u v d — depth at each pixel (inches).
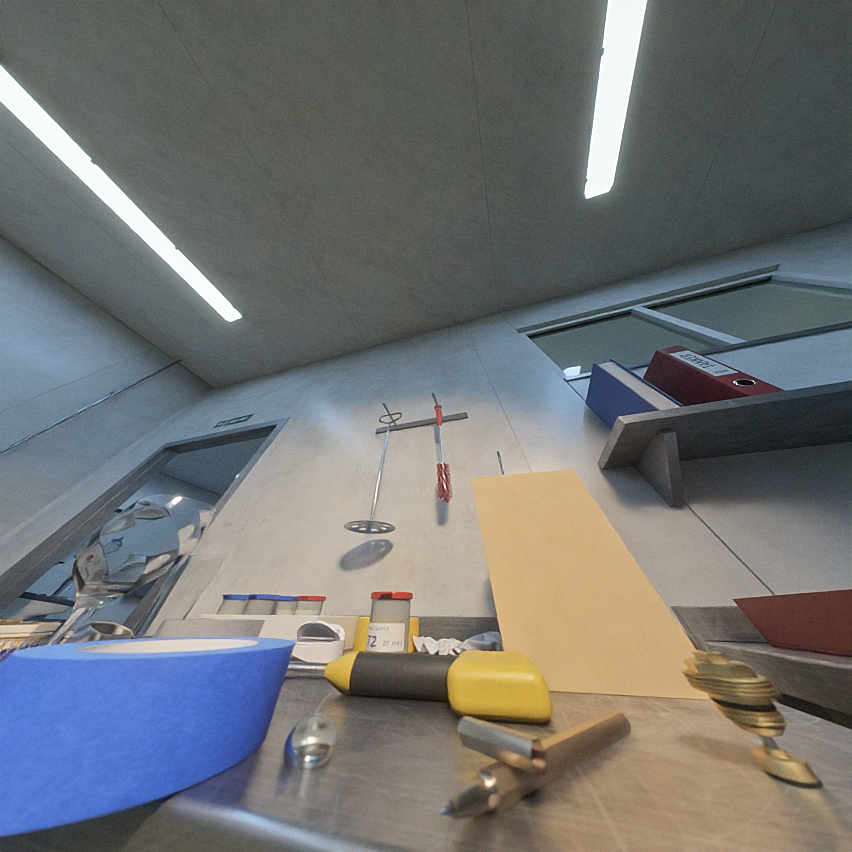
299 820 2.74
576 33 40.52
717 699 4.11
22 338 61.76
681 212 58.38
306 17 39.61
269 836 2.66
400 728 4.94
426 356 66.83
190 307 77.56
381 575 25.09
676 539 20.58
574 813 2.86
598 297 65.01
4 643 8.55
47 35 41.02
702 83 44.23
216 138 49.80
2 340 58.94
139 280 71.30
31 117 45.85
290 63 42.94
